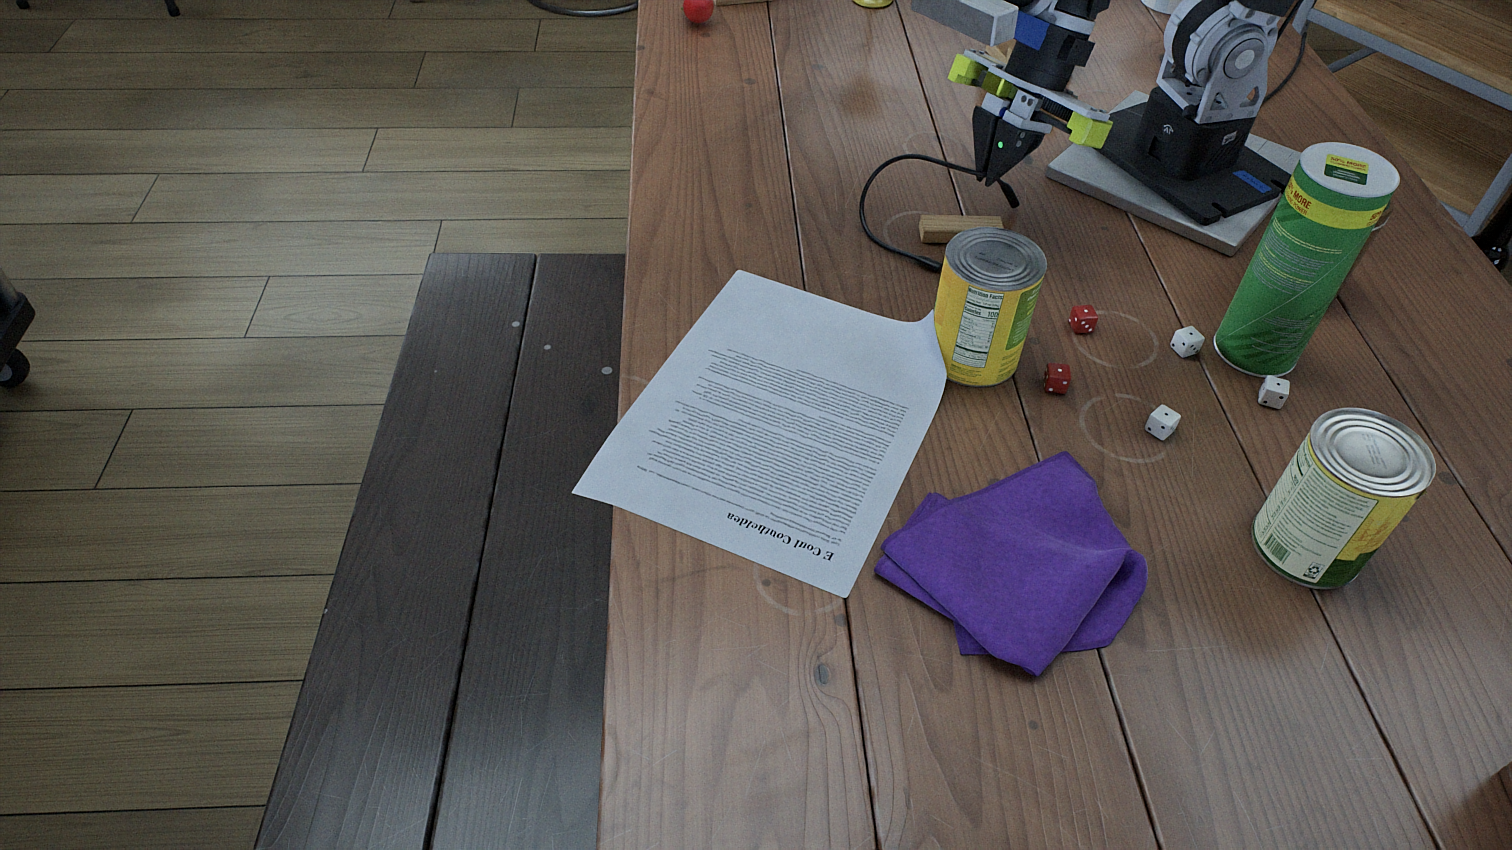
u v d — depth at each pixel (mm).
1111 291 920
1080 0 845
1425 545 739
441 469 1154
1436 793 615
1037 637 659
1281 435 808
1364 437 672
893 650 671
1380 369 861
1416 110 2098
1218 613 696
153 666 1480
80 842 1313
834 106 1119
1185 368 856
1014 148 907
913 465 778
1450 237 986
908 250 953
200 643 1507
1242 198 980
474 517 1110
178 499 1683
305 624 1532
